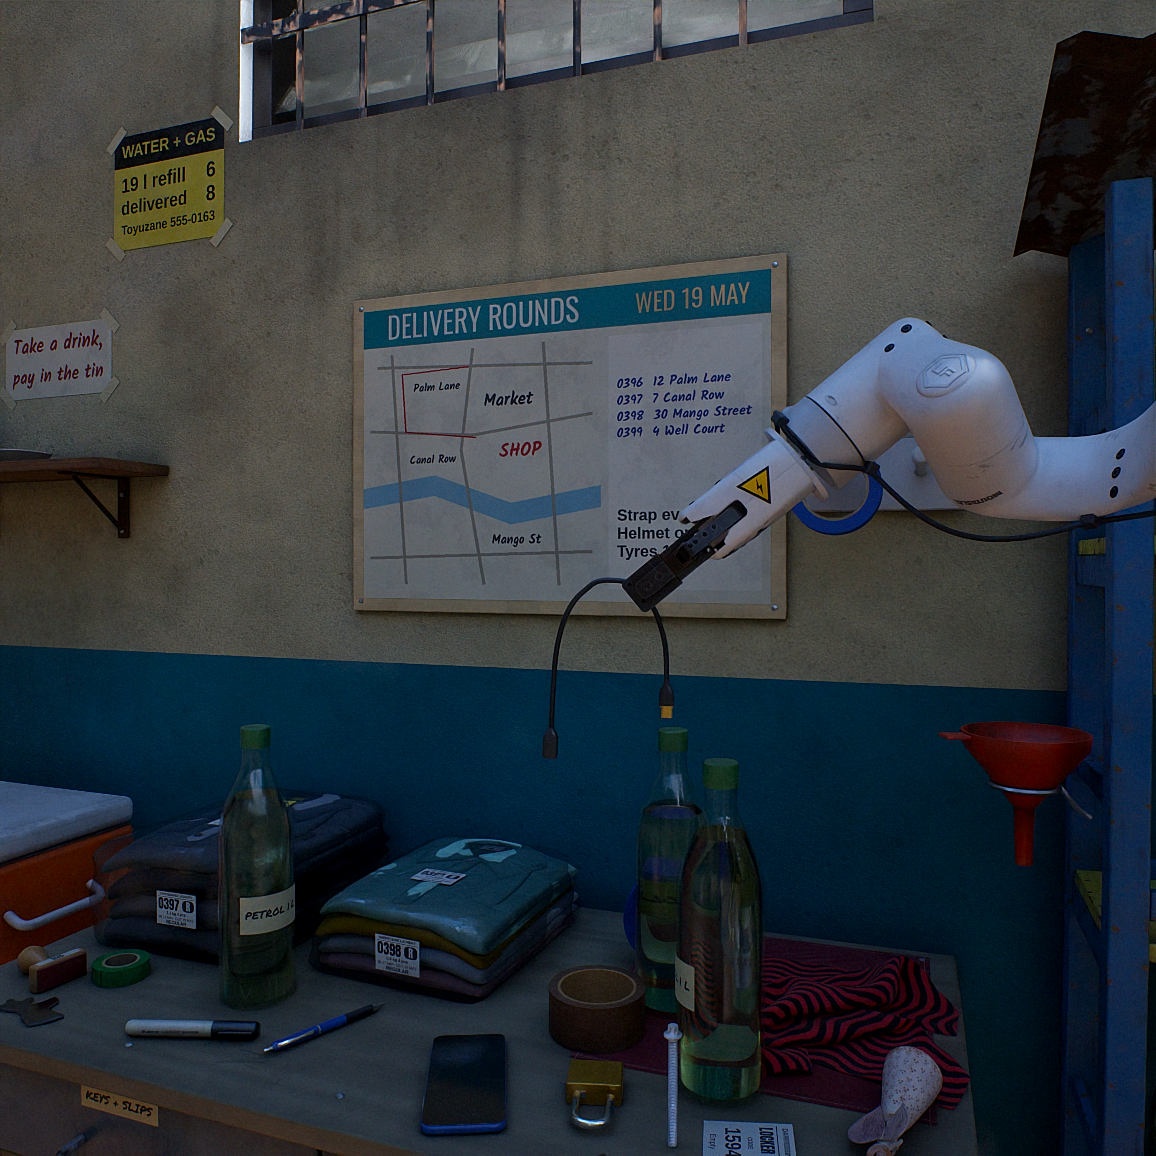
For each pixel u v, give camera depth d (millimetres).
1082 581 1013
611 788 1298
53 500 1657
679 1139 764
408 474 1391
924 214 1150
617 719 1294
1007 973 1124
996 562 1125
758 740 1227
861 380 701
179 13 1551
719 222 1239
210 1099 821
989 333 1126
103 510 1553
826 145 1190
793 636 1210
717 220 1240
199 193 1537
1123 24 1071
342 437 1445
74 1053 893
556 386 1308
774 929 1221
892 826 1169
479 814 1369
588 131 1301
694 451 1241
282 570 1486
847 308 1183
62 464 1448
